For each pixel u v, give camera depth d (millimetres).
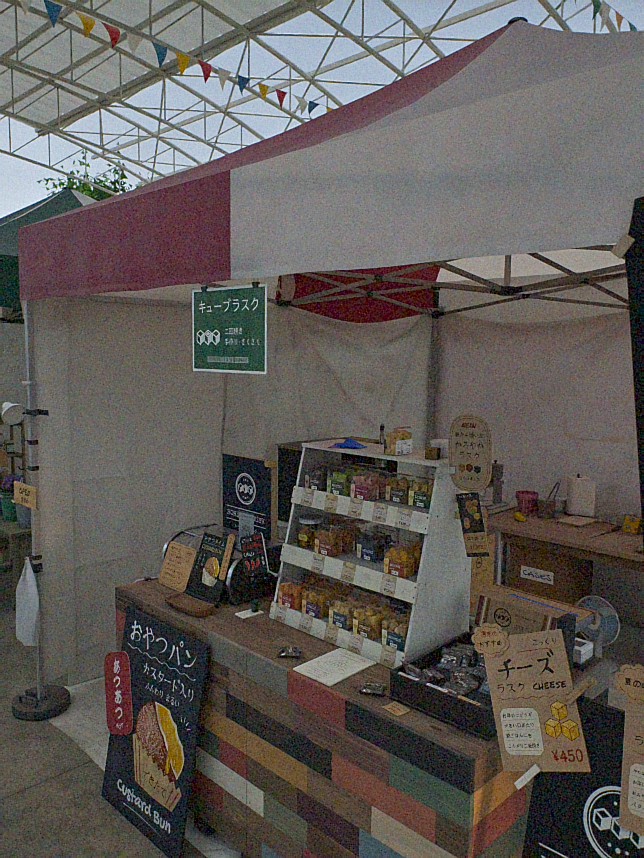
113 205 2532
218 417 4083
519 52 2609
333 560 2354
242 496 2985
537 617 2056
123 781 2616
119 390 3613
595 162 1303
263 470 2876
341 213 1757
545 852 1571
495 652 1724
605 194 1292
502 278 4932
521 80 2162
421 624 2142
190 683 2396
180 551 2840
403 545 2212
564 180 1351
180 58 6361
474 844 1693
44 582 3349
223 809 2385
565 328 4660
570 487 4404
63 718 3274
